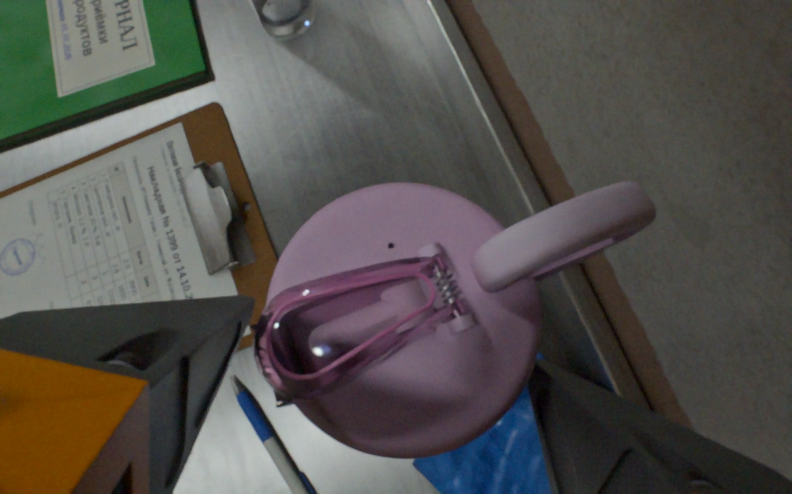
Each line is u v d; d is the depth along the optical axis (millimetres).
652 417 102
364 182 407
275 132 427
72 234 411
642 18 186
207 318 101
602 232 100
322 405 112
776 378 184
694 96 175
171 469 86
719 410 228
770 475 83
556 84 270
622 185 104
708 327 214
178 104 443
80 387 60
